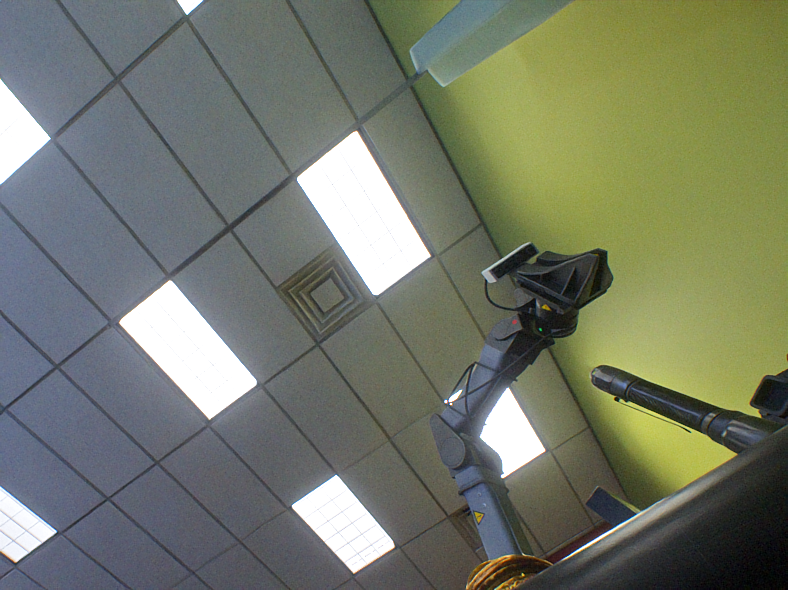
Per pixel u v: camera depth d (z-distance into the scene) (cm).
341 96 240.5
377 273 288.0
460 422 67.3
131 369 281.9
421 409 312.9
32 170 237.8
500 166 220.9
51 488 306.0
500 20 118.9
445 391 309.7
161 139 239.1
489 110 200.9
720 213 138.8
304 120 242.1
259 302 274.8
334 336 287.5
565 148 176.5
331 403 304.3
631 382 33.0
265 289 272.3
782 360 153.9
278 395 298.3
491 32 124.9
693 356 190.4
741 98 114.1
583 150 169.4
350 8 226.4
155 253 258.7
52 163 237.5
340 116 243.1
